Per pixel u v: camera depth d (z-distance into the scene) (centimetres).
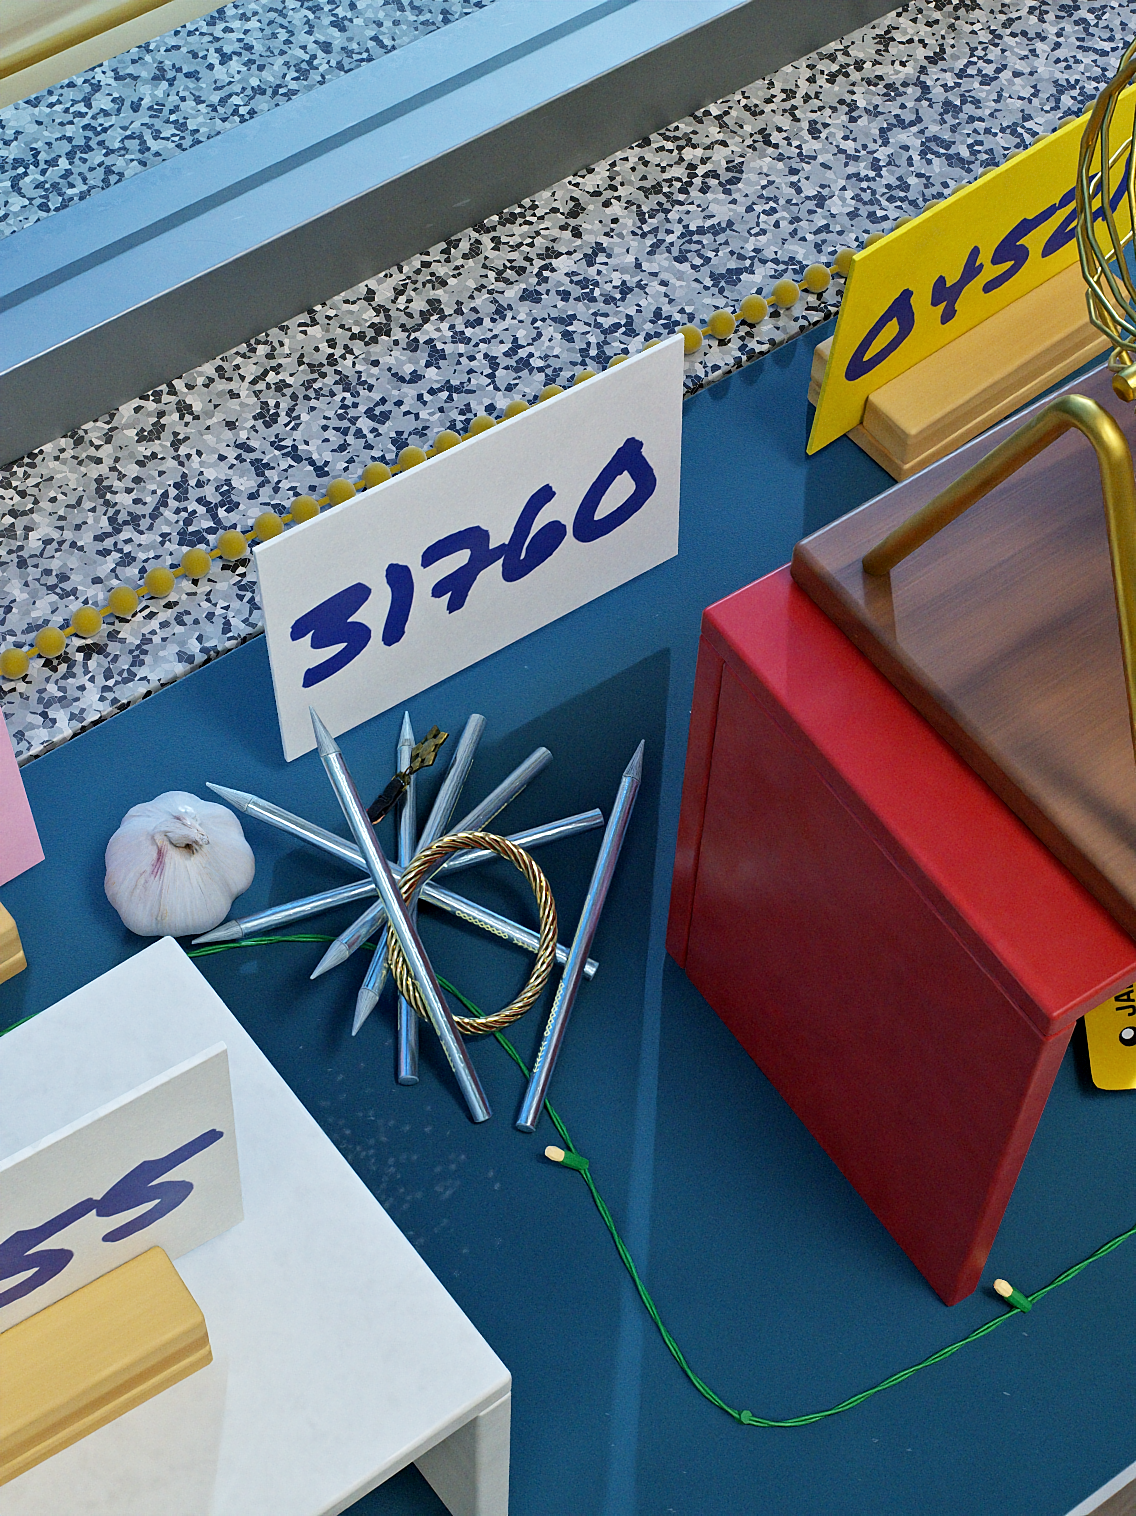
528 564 100.7
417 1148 93.7
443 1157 93.6
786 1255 92.0
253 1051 81.1
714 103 120.7
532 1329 90.4
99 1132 66.6
